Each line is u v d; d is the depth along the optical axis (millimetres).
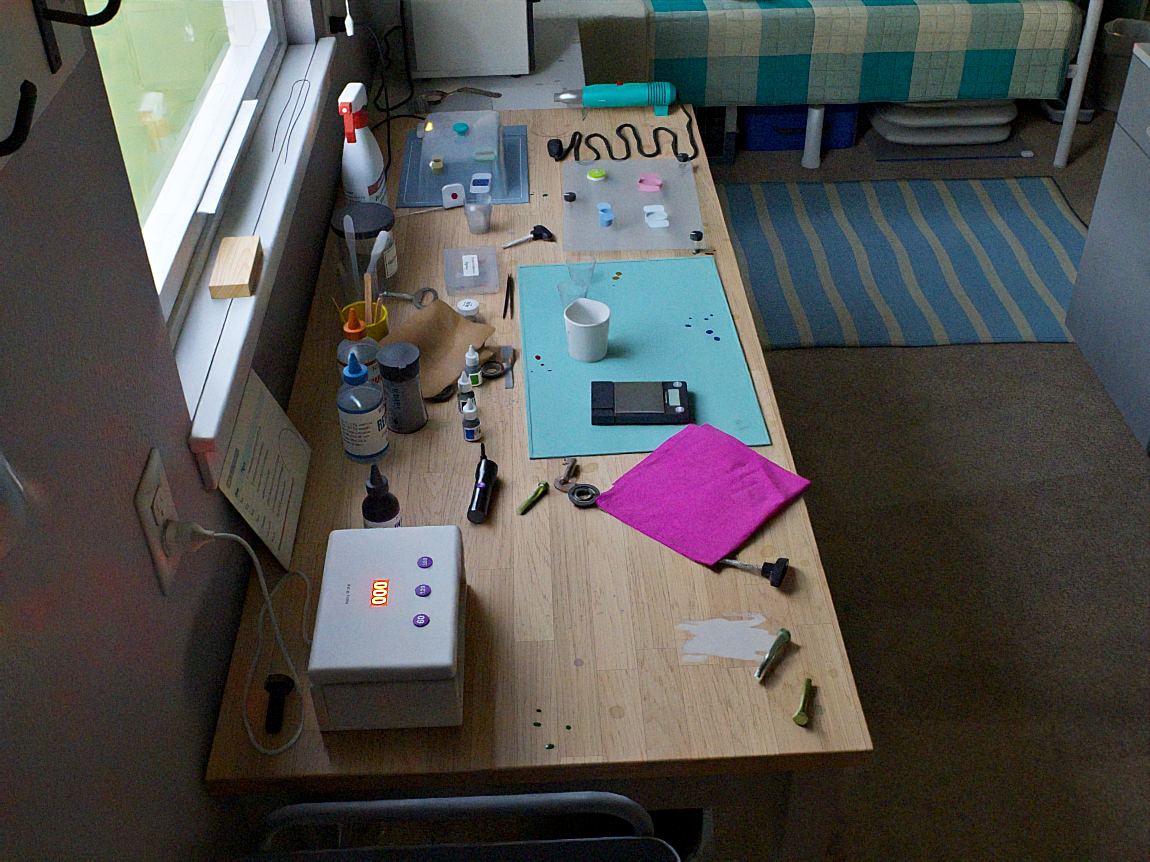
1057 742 2096
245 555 1413
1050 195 3619
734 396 1622
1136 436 2652
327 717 1195
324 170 2045
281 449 1476
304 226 1851
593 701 1234
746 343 1720
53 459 869
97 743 928
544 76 2627
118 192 1028
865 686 2204
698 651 1281
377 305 1623
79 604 906
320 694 1174
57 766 850
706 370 1669
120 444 1010
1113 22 4048
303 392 1653
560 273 1873
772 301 3195
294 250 1769
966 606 2350
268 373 1571
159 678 1083
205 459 1229
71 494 900
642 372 1668
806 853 1320
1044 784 2030
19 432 814
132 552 1028
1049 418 2797
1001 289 3219
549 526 1437
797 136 3859
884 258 3353
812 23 3443
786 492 1461
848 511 2569
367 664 1161
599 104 2286
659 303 1802
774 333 3080
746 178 3749
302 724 1211
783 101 3586
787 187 3686
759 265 3337
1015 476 2643
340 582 1246
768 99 3583
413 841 1977
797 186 3690
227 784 1174
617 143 2226
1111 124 4010
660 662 1272
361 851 1141
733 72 3536
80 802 888
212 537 1106
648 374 1664
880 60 3526
